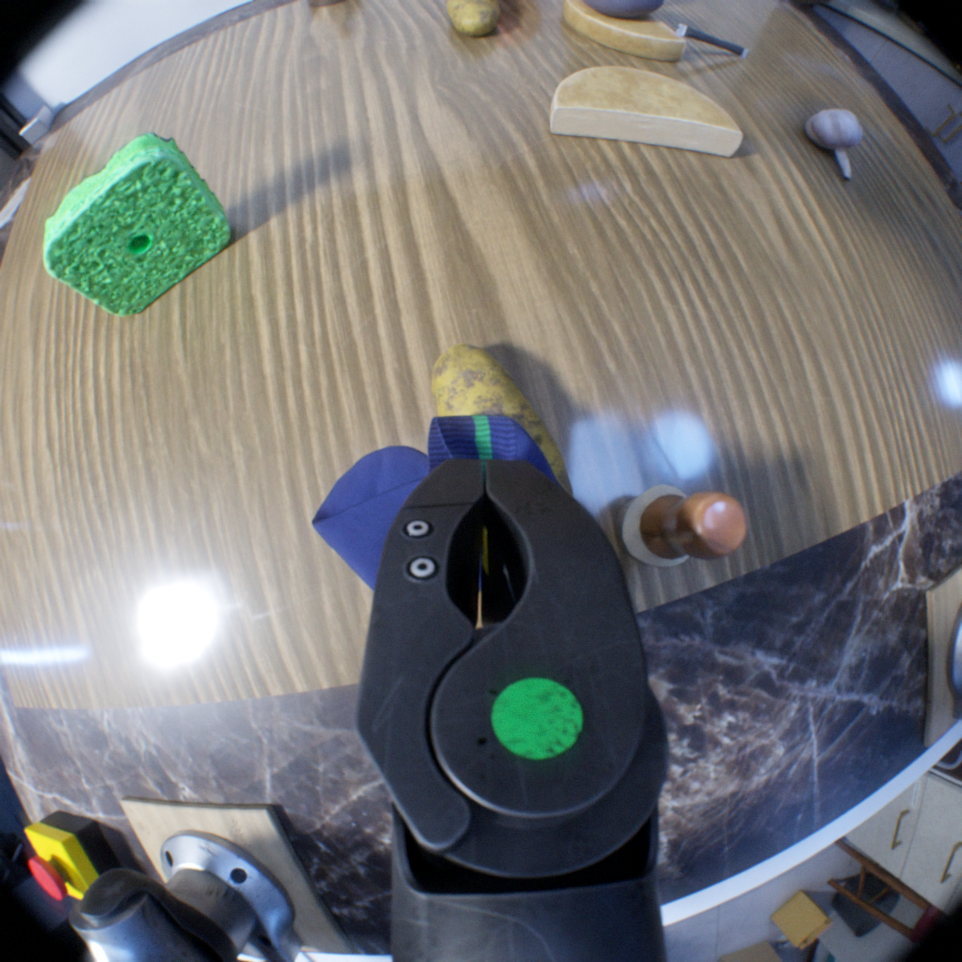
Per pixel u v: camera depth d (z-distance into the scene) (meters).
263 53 0.283
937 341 0.259
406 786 0.076
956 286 0.267
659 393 0.251
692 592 0.240
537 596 0.112
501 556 0.151
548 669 0.097
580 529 0.132
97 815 0.220
